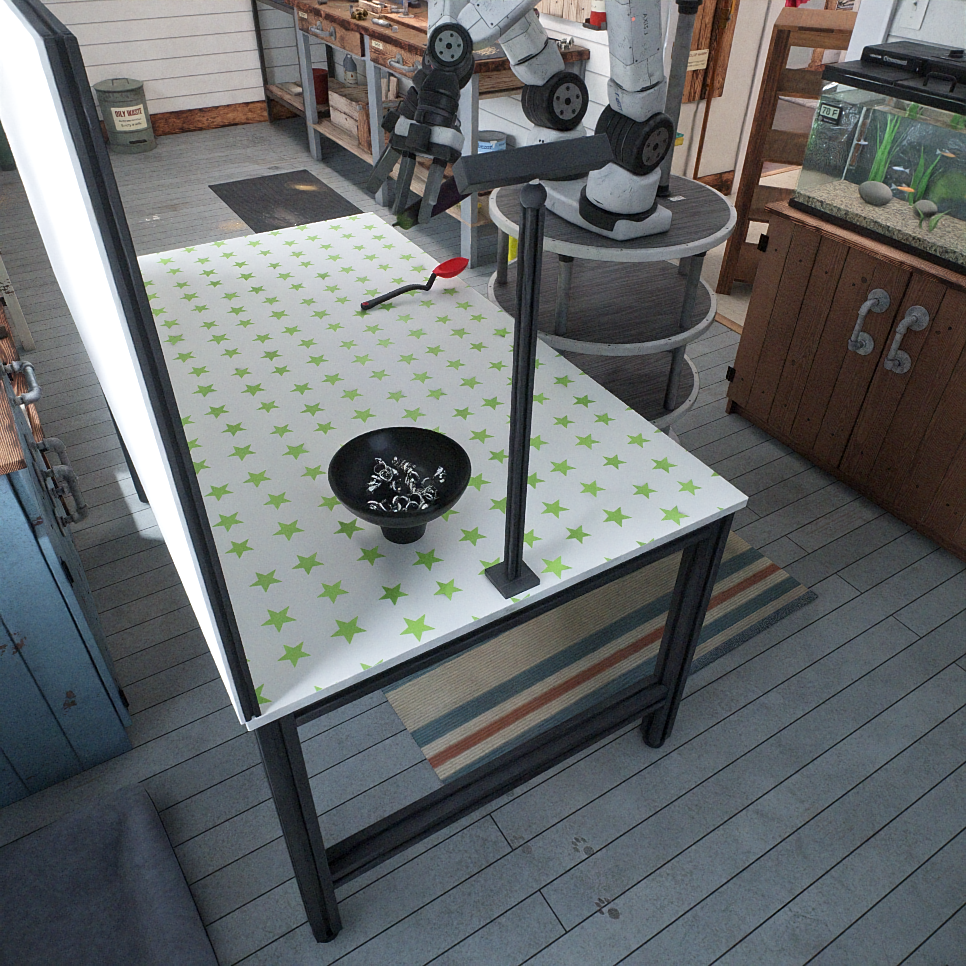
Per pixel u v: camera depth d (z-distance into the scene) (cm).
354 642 106.0
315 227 219.4
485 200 380.1
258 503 127.9
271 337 170.6
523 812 162.9
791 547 225.7
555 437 143.2
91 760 168.1
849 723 180.5
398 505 113.3
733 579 214.9
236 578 114.8
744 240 377.0
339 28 400.8
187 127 534.2
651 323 186.6
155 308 180.4
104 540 224.1
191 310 179.8
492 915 147.1
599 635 199.0
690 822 161.7
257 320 176.5
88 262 70.3
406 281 193.3
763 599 209.3
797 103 616.9
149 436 73.3
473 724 178.4
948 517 216.0
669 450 140.6
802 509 238.8
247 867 153.4
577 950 142.7
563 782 168.2
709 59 392.2
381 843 134.7
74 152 53.9
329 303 183.5
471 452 139.4
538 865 154.4
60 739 160.3
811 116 589.9
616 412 149.8
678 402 202.1
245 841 157.4
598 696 184.8
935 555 224.0
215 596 82.4
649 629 200.8
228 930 144.5
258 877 151.9
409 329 174.2
